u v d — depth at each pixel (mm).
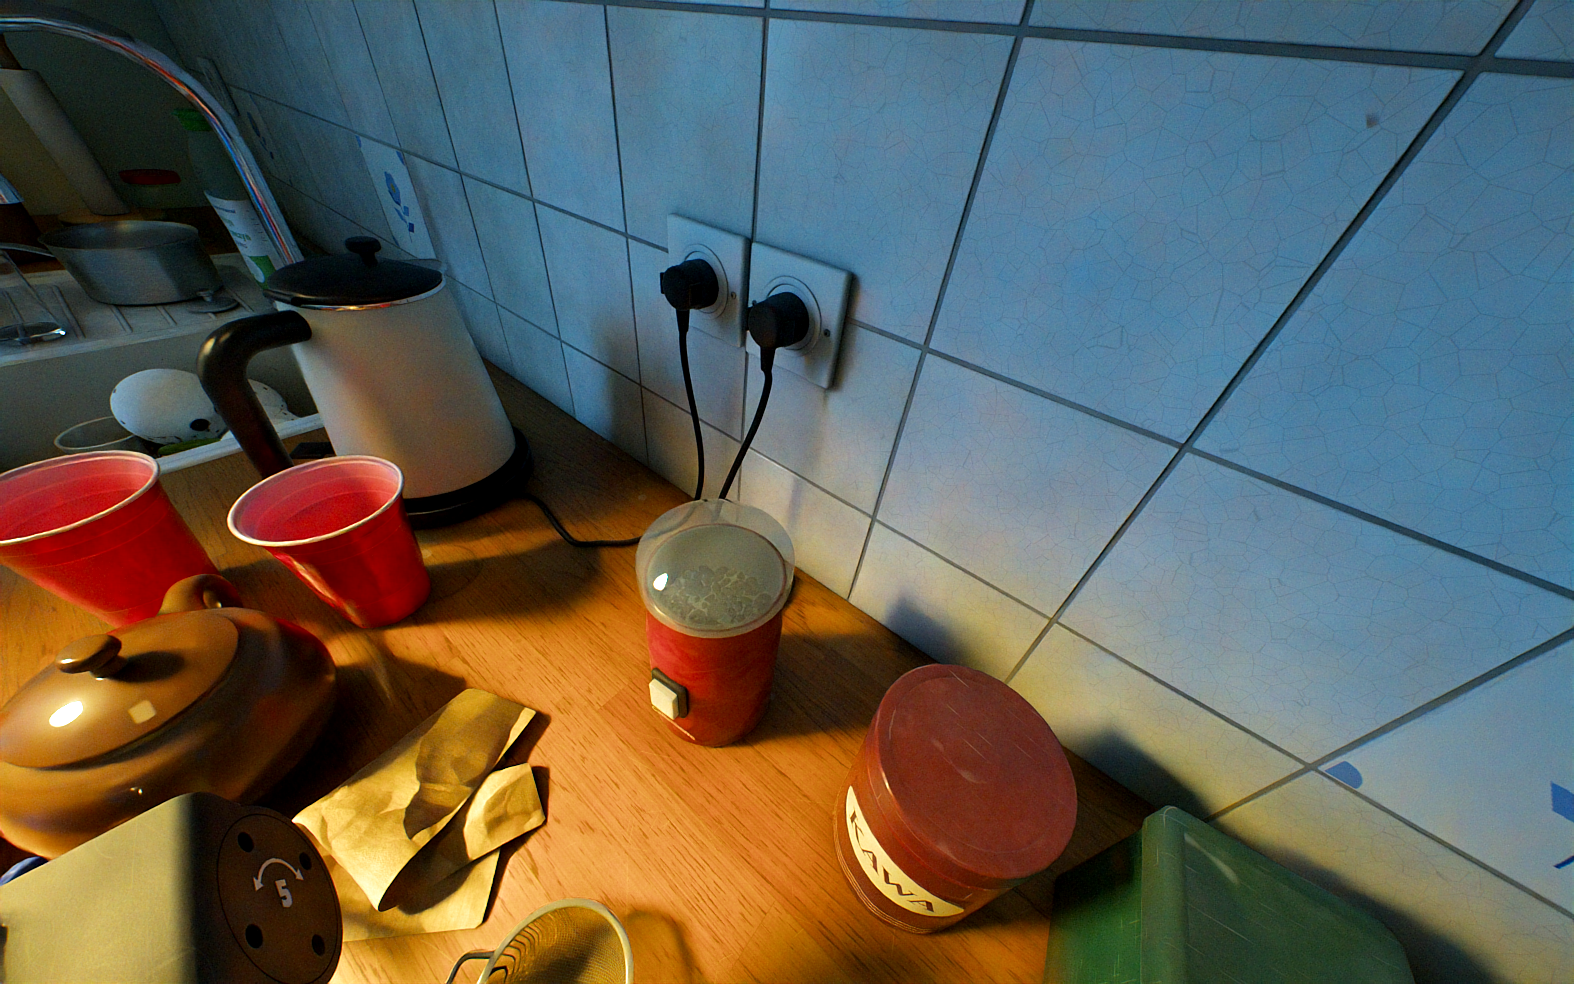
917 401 335
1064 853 336
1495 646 215
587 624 429
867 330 335
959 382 310
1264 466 236
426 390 436
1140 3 194
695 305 378
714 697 313
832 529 448
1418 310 186
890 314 319
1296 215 194
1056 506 308
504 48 427
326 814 272
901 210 285
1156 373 245
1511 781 232
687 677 300
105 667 248
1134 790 372
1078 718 374
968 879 215
